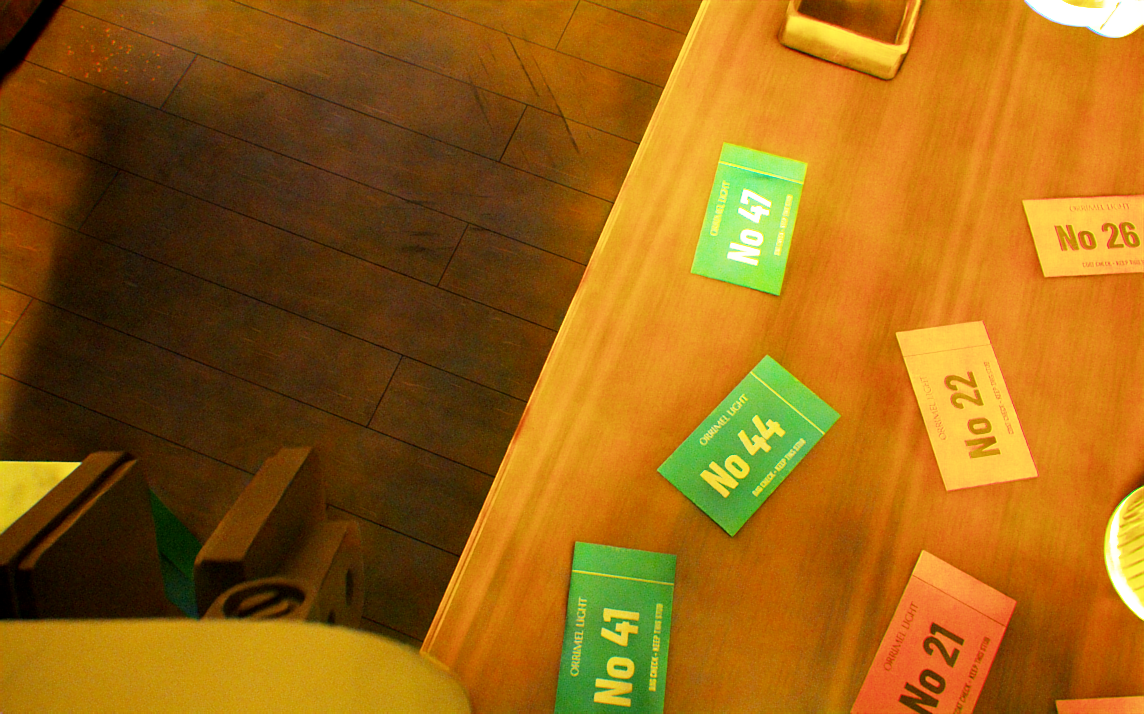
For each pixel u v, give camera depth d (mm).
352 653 93
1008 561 563
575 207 1713
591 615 538
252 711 86
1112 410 601
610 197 1724
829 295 621
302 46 1810
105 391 1547
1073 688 539
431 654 528
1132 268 637
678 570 552
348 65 1800
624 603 541
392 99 1777
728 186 644
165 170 1699
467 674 525
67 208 1662
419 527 1492
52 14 1808
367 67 1800
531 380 1590
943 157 664
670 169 649
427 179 1719
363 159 1727
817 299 619
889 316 618
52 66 1766
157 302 1607
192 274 1629
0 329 1576
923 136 670
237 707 86
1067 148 672
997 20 711
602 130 1775
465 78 1802
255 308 1612
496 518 557
